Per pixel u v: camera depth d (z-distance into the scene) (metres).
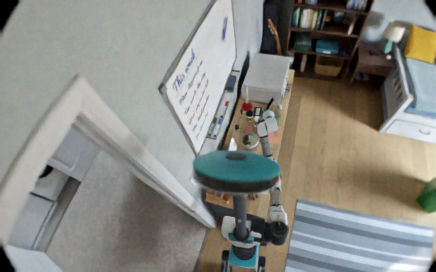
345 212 2.114
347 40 2.648
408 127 2.245
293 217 2.172
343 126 2.615
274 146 1.725
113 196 2.542
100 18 0.462
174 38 0.788
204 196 1.611
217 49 1.216
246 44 1.947
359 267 1.842
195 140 1.170
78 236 2.336
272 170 0.532
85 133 0.548
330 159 2.428
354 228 2.024
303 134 2.634
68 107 0.422
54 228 2.415
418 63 2.198
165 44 0.741
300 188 2.311
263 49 2.728
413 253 1.796
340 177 2.308
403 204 2.056
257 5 2.077
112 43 0.517
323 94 2.899
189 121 1.043
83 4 0.410
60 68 0.400
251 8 1.858
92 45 0.461
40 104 0.375
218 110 1.428
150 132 0.766
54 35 0.369
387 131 2.426
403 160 2.289
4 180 0.324
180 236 2.221
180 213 2.343
